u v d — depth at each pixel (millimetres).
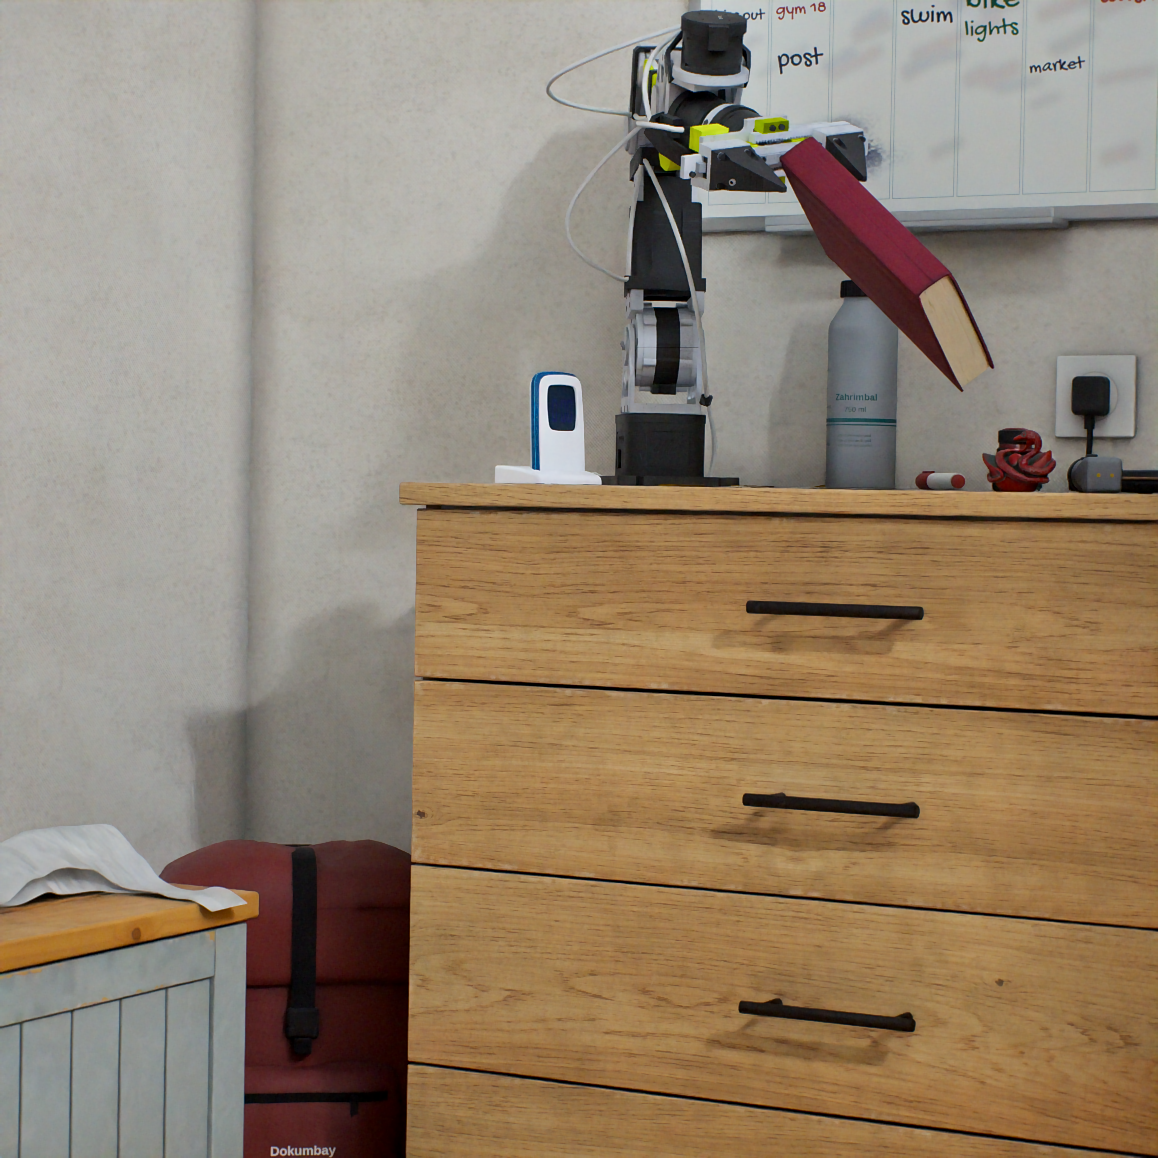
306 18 3476
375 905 3101
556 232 3321
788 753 2694
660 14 3254
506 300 3353
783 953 2699
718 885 2730
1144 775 2535
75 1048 2634
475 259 3372
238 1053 2851
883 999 2653
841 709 2668
